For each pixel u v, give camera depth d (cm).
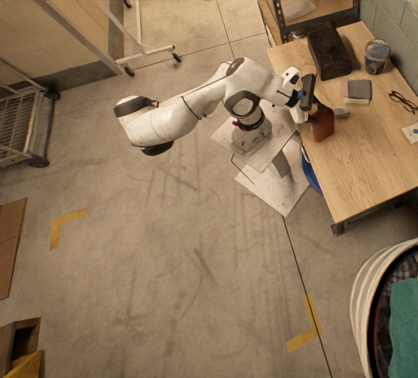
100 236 162.8
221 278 150.8
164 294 147.1
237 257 156.3
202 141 196.3
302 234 162.6
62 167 186.4
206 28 261.0
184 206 171.9
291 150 190.7
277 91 73.5
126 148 193.7
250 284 149.2
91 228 165.2
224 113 209.0
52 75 207.3
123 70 230.5
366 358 68.2
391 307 72.8
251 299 145.6
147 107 84.6
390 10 113.1
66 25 182.7
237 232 163.5
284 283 149.4
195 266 154.0
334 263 154.4
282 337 137.0
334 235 161.9
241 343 135.9
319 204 172.0
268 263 154.6
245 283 149.5
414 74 112.8
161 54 243.0
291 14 132.6
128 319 141.3
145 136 74.8
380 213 168.8
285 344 135.6
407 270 79.6
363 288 94.4
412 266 80.1
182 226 165.5
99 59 211.9
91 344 136.1
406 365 66.2
